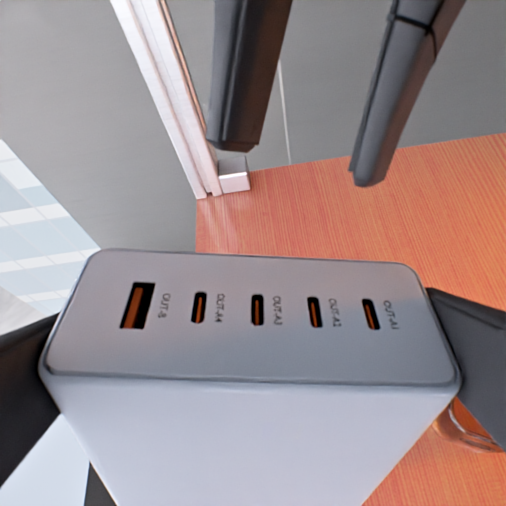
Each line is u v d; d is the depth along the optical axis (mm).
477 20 708
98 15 732
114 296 80
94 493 1087
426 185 382
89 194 1149
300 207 391
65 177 1083
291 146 942
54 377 66
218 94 75
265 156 1072
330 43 730
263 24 76
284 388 68
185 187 1154
